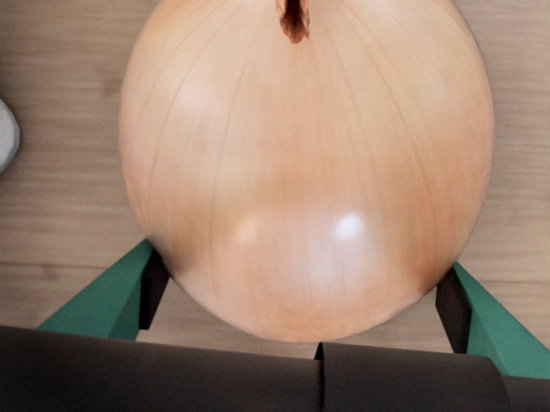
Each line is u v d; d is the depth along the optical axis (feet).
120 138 0.671
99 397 0.199
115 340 0.228
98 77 0.840
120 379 0.205
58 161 0.834
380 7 0.632
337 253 0.616
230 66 0.609
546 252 0.851
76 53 0.840
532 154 0.856
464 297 0.664
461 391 0.212
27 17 0.840
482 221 0.850
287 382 0.214
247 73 0.605
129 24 0.844
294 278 0.621
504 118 0.857
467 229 0.681
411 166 0.619
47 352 0.210
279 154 0.598
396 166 0.614
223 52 0.613
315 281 0.624
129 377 0.206
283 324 0.653
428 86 0.631
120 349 0.219
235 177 0.602
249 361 0.223
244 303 0.641
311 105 0.601
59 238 0.830
